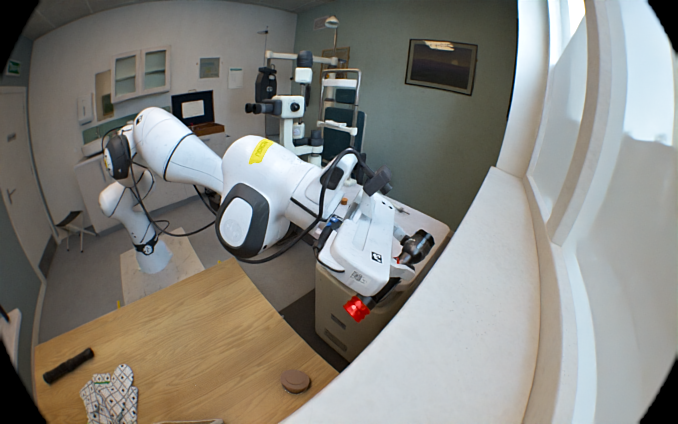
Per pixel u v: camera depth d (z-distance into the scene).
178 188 2.004
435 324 0.153
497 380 0.098
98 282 0.914
